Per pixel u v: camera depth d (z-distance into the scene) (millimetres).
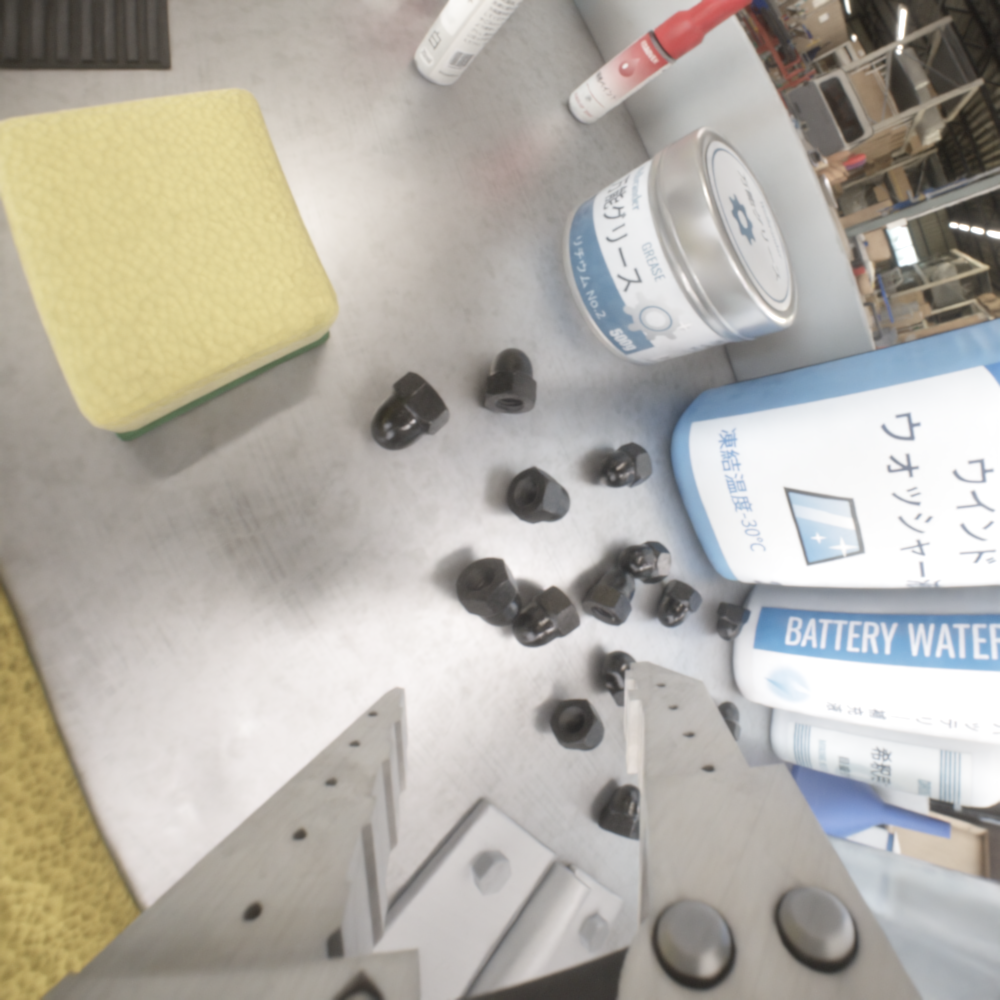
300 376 100
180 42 84
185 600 64
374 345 118
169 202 61
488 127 175
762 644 197
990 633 124
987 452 109
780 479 165
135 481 64
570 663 134
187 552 68
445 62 146
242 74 98
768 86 217
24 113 53
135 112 56
